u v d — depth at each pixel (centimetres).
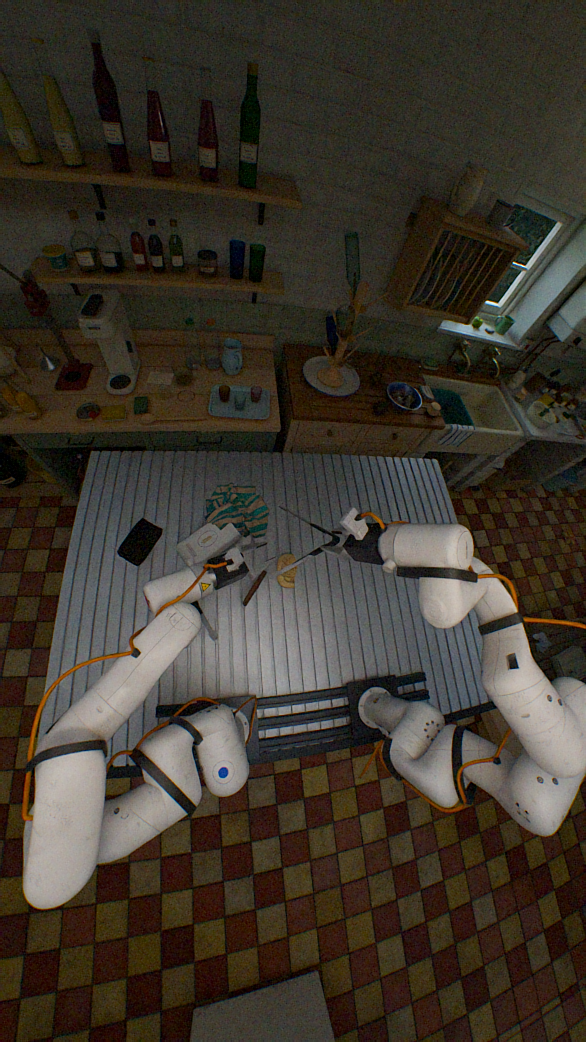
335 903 120.8
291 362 158.3
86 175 71.3
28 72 63.4
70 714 38.9
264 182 89.5
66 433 128.4
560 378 206.5
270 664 91.6
